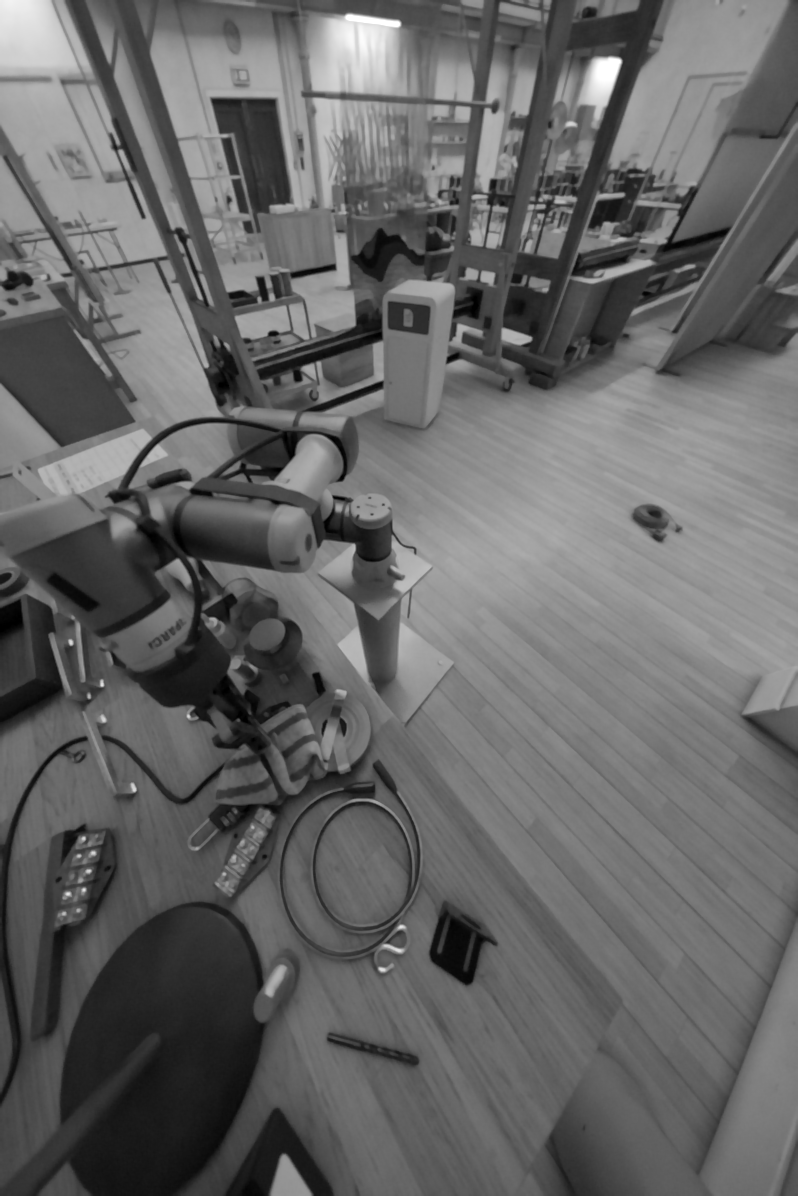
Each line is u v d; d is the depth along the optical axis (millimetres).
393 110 1619
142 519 237
